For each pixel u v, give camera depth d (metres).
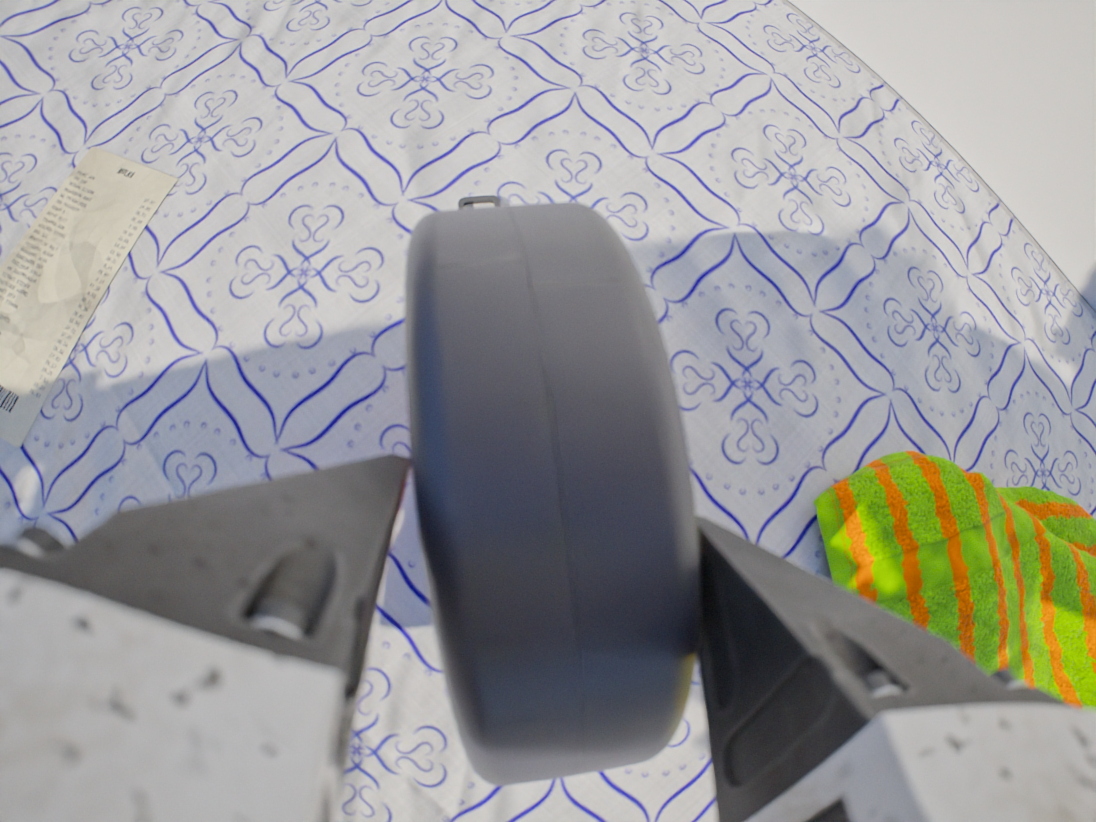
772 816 0.062
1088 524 0.236
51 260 0.238
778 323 0.270
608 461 0.090
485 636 0.087
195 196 0.256
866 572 0.225
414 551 0.227
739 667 0.082
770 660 0.075
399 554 0.226
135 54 0.277
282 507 0.071
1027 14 0.241
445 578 0.086
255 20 0.291
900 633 0.076
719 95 0.306
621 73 0.302
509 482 0.088
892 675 0.064
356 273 0.254
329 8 0.298
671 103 0.300
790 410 0.260
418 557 0.226
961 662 0.069
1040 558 0.215
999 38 0.256
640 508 0.090
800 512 0.248
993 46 0.261
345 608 0.054
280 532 0.065
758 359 0.264
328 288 0.251
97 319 0.234
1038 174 0.287
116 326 0.235
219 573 0.052
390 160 0.271
